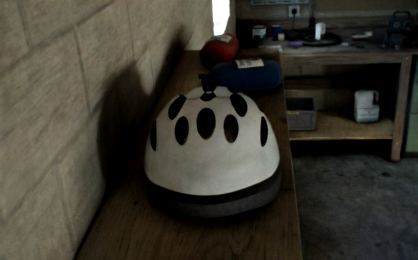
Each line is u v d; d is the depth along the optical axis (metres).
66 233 0.567
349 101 4.215
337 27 3.929
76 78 0.603
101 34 0.697
